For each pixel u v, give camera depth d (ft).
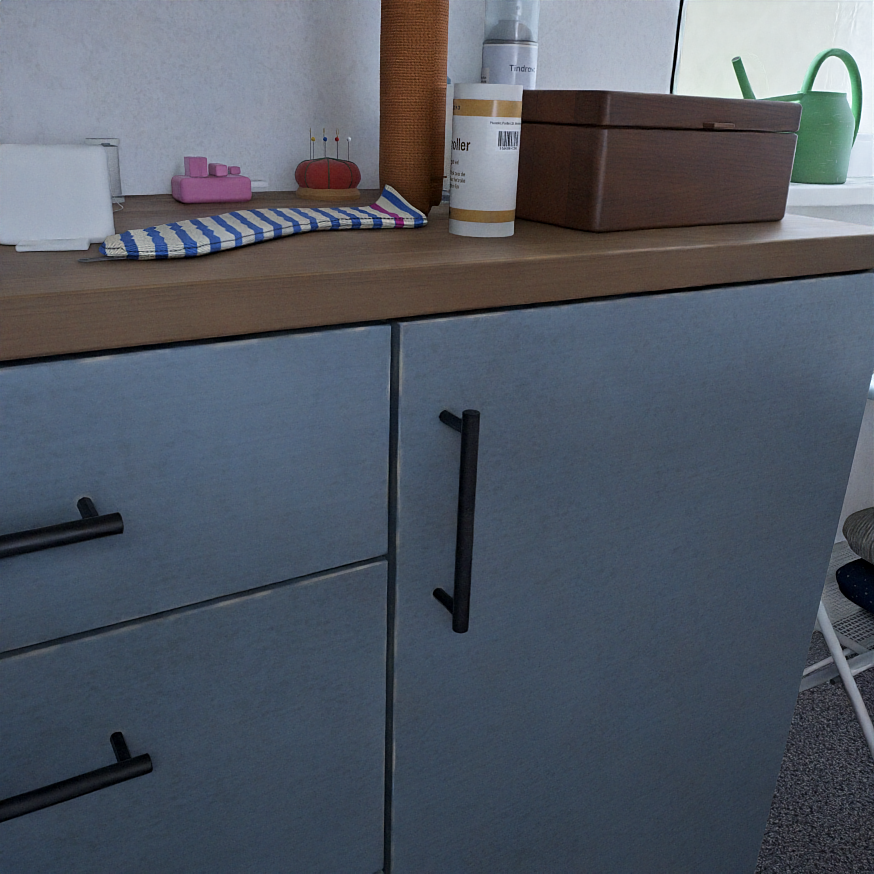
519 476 1.912
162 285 1.357
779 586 2.647
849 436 2.571
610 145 2.002
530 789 2.325
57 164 1.623
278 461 1.583
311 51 2.765
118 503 1.449
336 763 1.914
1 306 1.241
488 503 1.891
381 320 1.676
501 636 2.057
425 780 2.089
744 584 2.538
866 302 2.388
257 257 1.608
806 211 4.305
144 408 1.418
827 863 3.918
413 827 2.125
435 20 2.057
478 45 3.065
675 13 3.652
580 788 2.449
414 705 1.982
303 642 1.752
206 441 1.495
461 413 1.768
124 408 1.400
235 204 2.414
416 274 1.588
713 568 2.426
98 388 1.367
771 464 2.405
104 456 1.409
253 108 2.731
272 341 1.497
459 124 1.884
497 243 1.866
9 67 2.347
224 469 1.531
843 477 2.631
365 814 2.019
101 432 1.393
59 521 1.406
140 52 2.506
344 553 1.731
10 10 2.303
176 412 1.449
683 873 2.960
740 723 2.808
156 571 1.527
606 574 2.185
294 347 1.523
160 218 2.092
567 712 2.295
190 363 1.433
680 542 2.304
